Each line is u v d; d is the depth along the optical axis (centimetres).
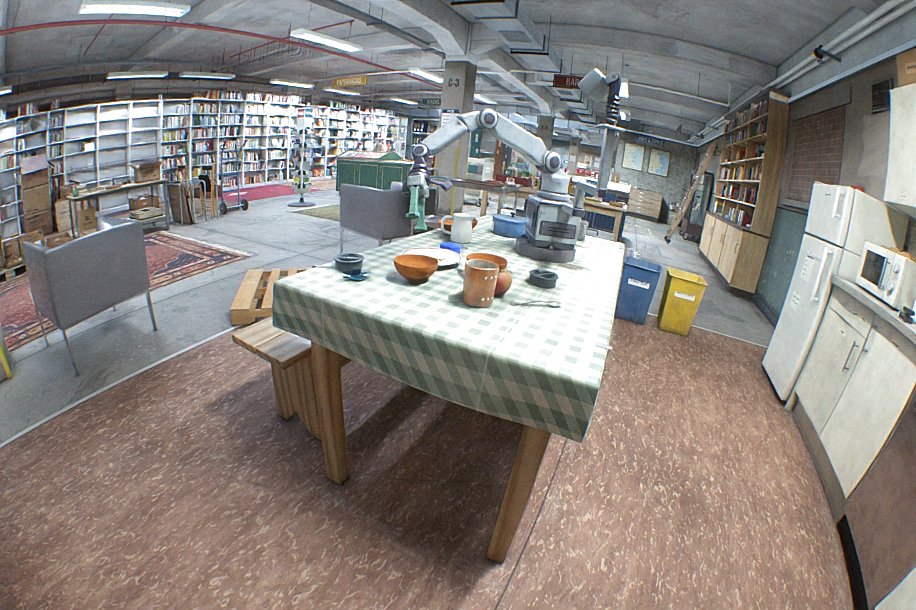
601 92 81.6
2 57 143.9
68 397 119.9
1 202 315.3
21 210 357.0
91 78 400.2
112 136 520.8
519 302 92.8
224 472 114.4
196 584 71.3
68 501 73.8
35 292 126.9
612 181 607.8
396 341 78.2
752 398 187.5
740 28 270.0
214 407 145.5
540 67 529.0
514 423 163.7
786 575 74.8
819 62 180.8
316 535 99.8
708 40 341.4
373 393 174.3
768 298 343.6
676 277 257.4
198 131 699.3
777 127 314.8
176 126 640.9
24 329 154.8
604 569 94.6
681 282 256.9
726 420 167.8
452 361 73.3
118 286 159.8
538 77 759.9
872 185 145.7
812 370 152.5
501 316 85.3
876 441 77.9
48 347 148.2
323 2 336.8
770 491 116.2
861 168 159.3
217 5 310.7
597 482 131.5
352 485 121.9
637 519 113.1
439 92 982.6
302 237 431.0
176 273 287.4
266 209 596.4
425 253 124.6
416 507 116.7
